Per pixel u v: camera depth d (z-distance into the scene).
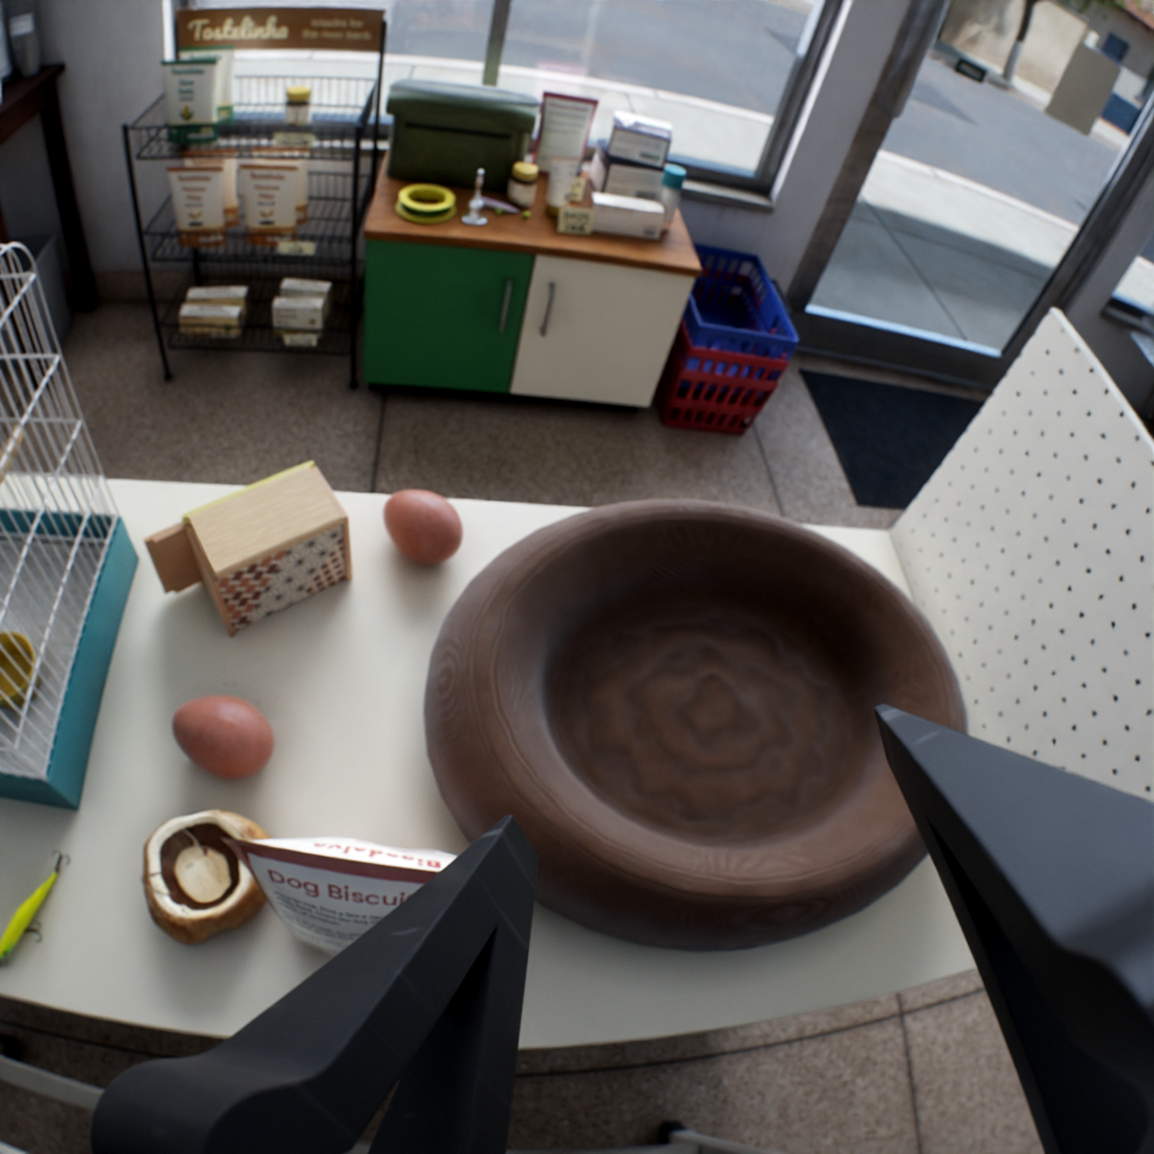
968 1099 1.002
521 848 0.111
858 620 0.583
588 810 0.437
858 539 0.764
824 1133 0.958
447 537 0.606
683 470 1.849
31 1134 0.712
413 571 0.636
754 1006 0.459
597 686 0.549
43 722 0.473
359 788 0.512
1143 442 0.440
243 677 0.545
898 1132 0.961
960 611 0.653
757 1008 0.458
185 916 0.390
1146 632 0.440
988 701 0.601
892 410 2.209
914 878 0.538
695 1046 1.042
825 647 0.604
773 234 1.921
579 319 1.626
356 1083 0.064
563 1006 0.443
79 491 0.614
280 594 0.572
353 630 0.590
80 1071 0.809
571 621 0.558
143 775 0.479
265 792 0.495
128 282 1.841
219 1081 0.055
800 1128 0.962
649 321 1.641
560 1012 0.440
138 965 0.397
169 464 1.562
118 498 0.619
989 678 0.603
